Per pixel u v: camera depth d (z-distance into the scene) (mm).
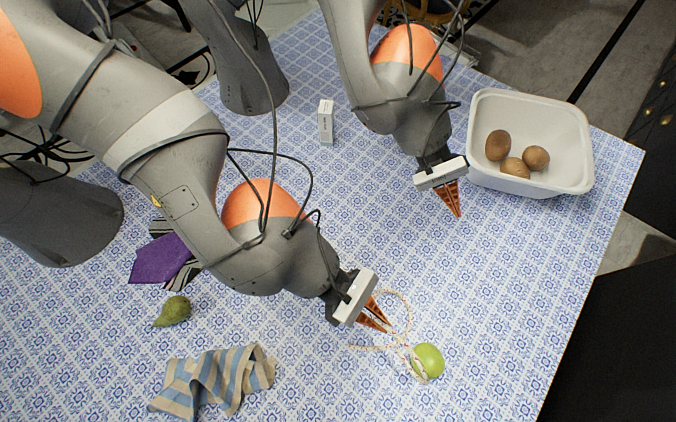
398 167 874
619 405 617
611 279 915
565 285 719
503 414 600
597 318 852
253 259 354
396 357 645
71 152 2006
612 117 2180
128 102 294
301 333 666
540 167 800
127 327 670
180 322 675
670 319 649
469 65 1924
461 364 640
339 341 659
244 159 884
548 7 2814
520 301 701
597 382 703
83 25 332
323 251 421
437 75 451
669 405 535
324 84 1031
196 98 356
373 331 669
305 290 440
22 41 244
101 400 606
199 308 689
